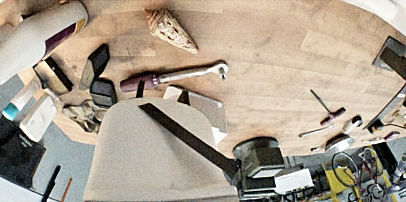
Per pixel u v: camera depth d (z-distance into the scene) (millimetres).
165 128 69
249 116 376
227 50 251
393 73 241
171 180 52
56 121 449
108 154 56
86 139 526
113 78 299
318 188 4126
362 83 279
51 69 252
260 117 379
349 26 190
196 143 61
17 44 96
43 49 131
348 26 191
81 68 279
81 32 222
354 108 350
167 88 309
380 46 200
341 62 246
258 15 205
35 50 119
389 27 165
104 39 235
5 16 164
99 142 63
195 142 62
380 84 274
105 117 74
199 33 231
